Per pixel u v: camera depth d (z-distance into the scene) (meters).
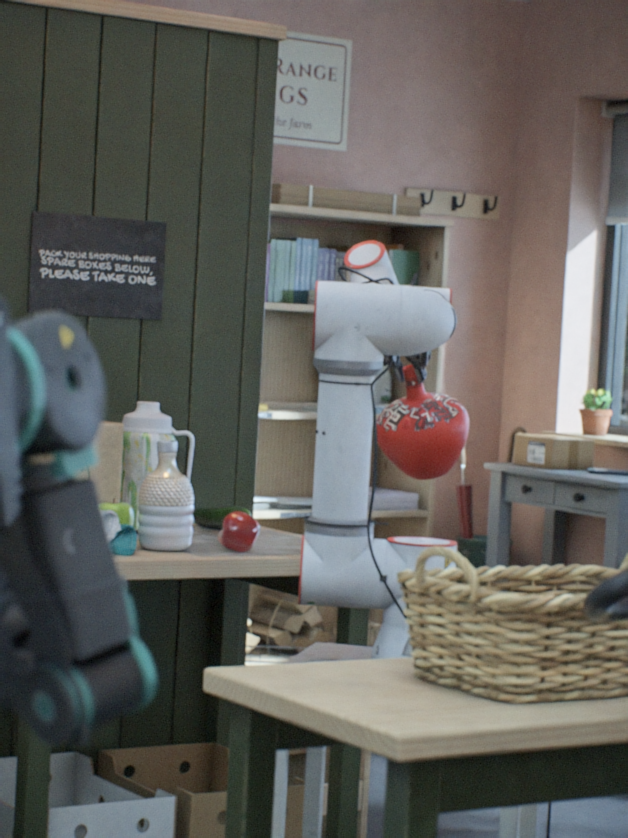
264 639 7.139
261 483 7.322
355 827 3.902
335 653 3.511
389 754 2.180
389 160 7.539
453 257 7.729
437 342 3.360
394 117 7.538
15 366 1.361
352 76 7.425
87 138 4.068
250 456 4.326
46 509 1.422
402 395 7.475
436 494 7.764
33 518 1.426
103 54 4.074
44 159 4.021
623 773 2.382
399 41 7.526
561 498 7.090
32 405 1.375
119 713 1.472
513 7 7.800
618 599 2.210
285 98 7.271
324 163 7.386
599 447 7.419
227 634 4.265
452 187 7.704
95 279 4.095
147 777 4.164
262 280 4.312
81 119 4.058
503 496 7.361
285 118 7.277
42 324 1.413
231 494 4.307
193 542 3.886
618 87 7.371
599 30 7.465
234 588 4.267
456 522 7.825
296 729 2.538
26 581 1.440
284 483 7.374
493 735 2.234
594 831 5.108
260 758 2.495
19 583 1.446
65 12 4.023
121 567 3.555
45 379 1.399
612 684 2.455
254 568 3.703
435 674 2.483
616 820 5.238
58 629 1.429
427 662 2.500
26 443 1.390
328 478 3.359
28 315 4.026
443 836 4.974
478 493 7.873
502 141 7.817
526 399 7.777
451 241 7.719
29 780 3.521
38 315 1.429
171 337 4.203
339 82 7.390
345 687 2.433
